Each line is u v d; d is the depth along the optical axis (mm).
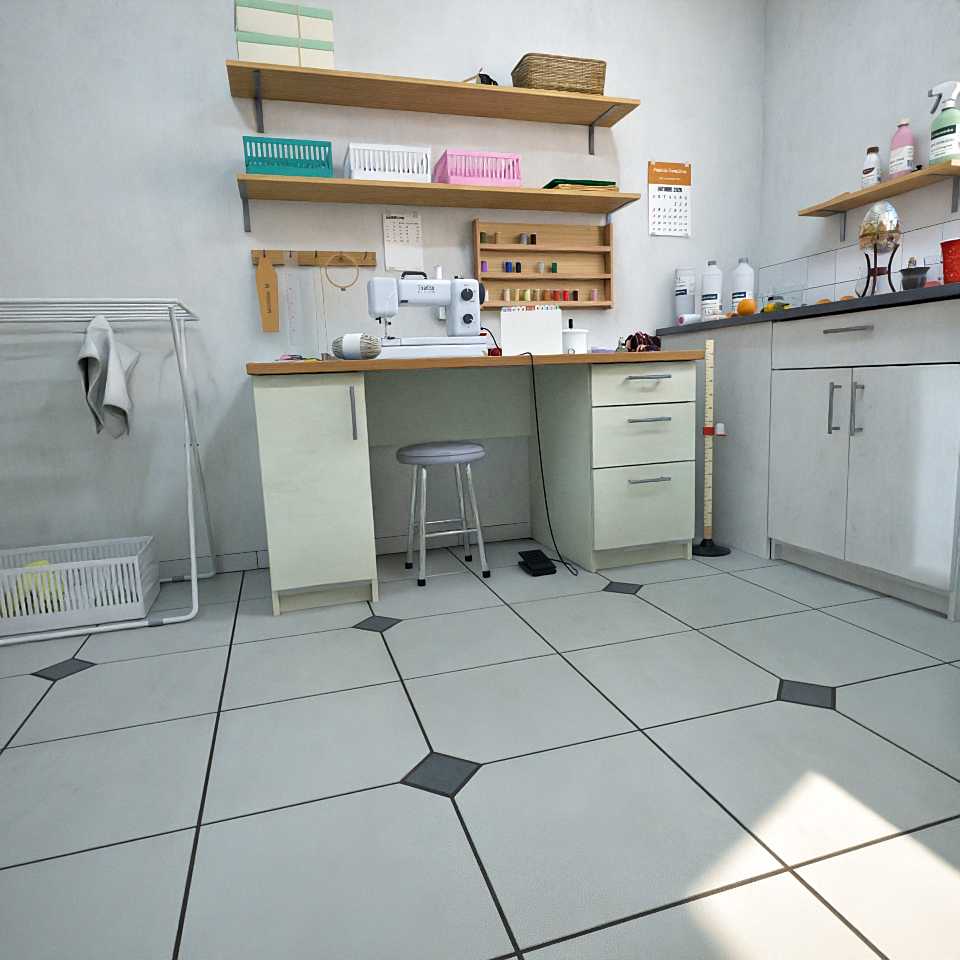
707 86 2878
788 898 874
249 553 2555
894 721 1295
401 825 1048
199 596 2262
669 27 2790
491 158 2638
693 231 2951
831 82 2614
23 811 1122
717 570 2321
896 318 1844
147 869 974
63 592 2132
